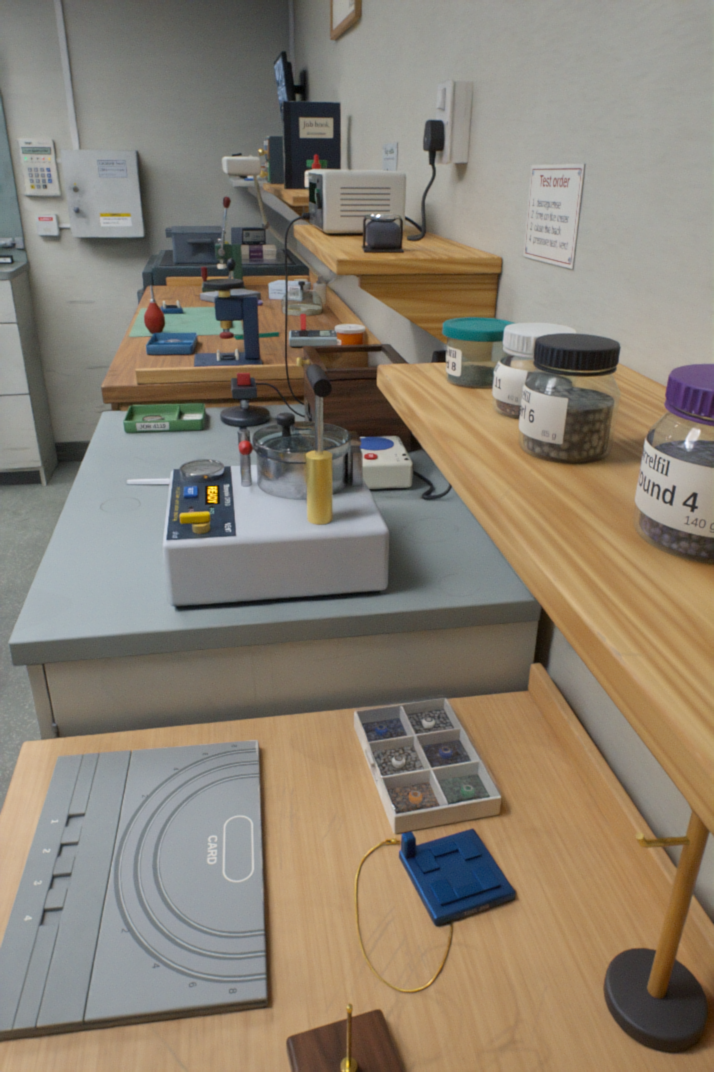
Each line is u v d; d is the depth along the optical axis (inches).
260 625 35.18
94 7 124.35
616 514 17.20
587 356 18.86
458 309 43.08
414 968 25.20
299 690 37.23
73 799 31.03
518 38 38.12
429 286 42.28
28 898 26.87
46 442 144.51
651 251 27.73
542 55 35.56
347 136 85.78
